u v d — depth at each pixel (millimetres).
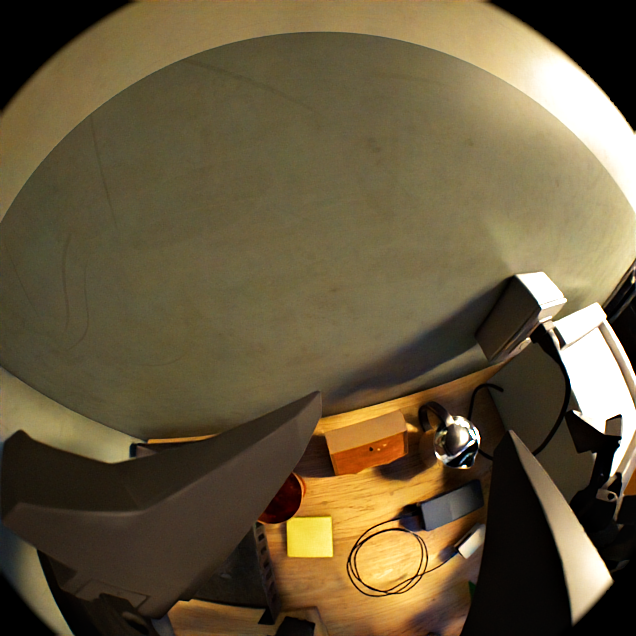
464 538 217
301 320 171
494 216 106
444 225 114
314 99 54
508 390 306
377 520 284
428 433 317
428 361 290
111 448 315
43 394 183
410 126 64
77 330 120
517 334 172
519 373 275
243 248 111
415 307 182
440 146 71
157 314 134
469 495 251
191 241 100
